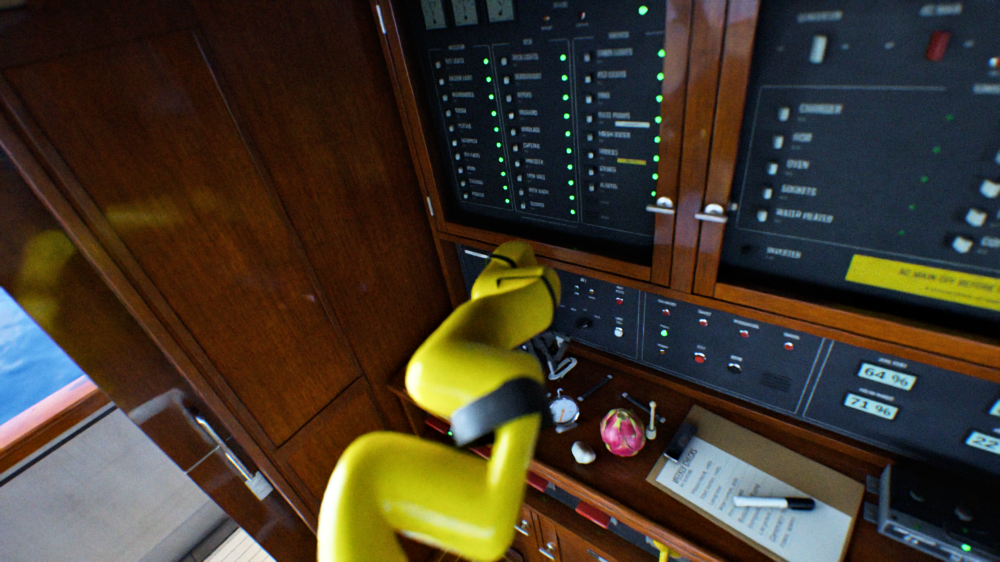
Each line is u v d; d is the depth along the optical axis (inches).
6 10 20.52
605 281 38.92
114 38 23.97
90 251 25.44
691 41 23.36
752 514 30.74
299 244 36.23
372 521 14.73
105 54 23.98
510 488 15.17
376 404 48.11
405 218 45.22
